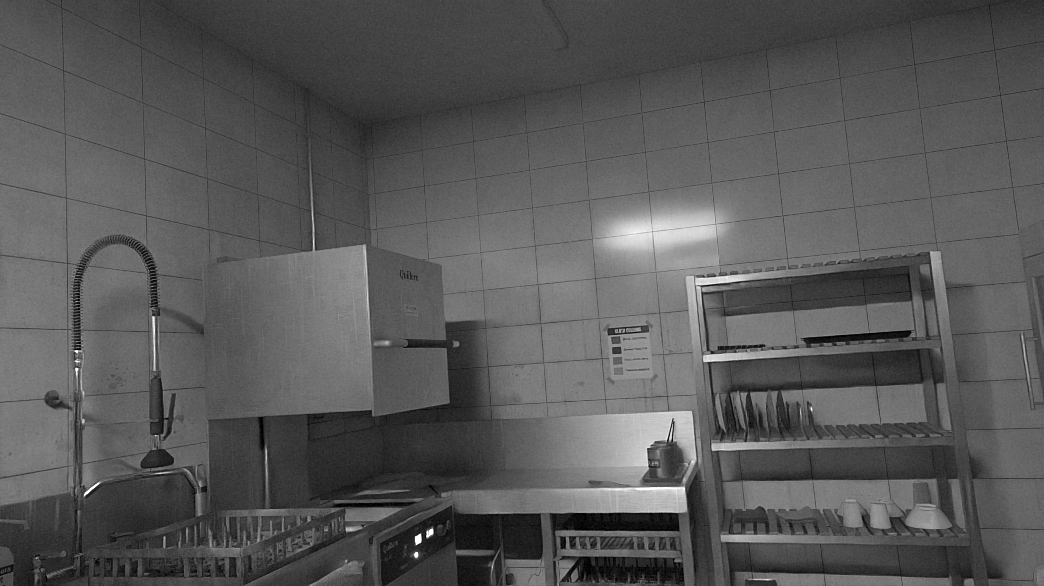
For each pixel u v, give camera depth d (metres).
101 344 2.308
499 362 3.748
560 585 2.940
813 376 3.296
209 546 2.211
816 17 3.176
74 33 2.336
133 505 2.338
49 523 2.069
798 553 3.262
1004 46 3.173
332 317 2.476
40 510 2.048
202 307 2.739
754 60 3.478
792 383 3.320
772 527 2.948
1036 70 3.131
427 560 2.698
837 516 3.103
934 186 3.209
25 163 2.131
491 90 3.717
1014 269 3.098
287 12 2.805
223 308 2.612
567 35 3.151
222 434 2.678
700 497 3.361
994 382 3.088
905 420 3.175
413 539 2.599
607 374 3.575
